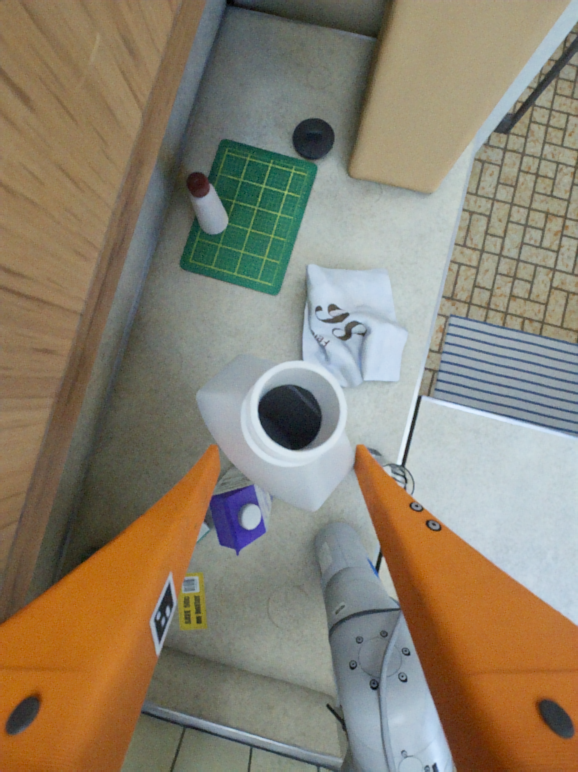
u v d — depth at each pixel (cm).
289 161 58.4
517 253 149.6
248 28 60.5
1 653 5.3
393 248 57.5
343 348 52.7
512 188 151.5
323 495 11.6
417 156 50.3
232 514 36.5
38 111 5.1
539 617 5.8
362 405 55.9
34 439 7.0
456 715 5.2
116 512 55.6
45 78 5.1
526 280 148.8
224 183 58.4
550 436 55.1
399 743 21.7
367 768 23.0
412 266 57.2
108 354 53.8
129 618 6.0
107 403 56.6
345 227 57.8
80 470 54.5
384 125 46.2
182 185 58.8
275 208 57.9
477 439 55.3
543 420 144.5
